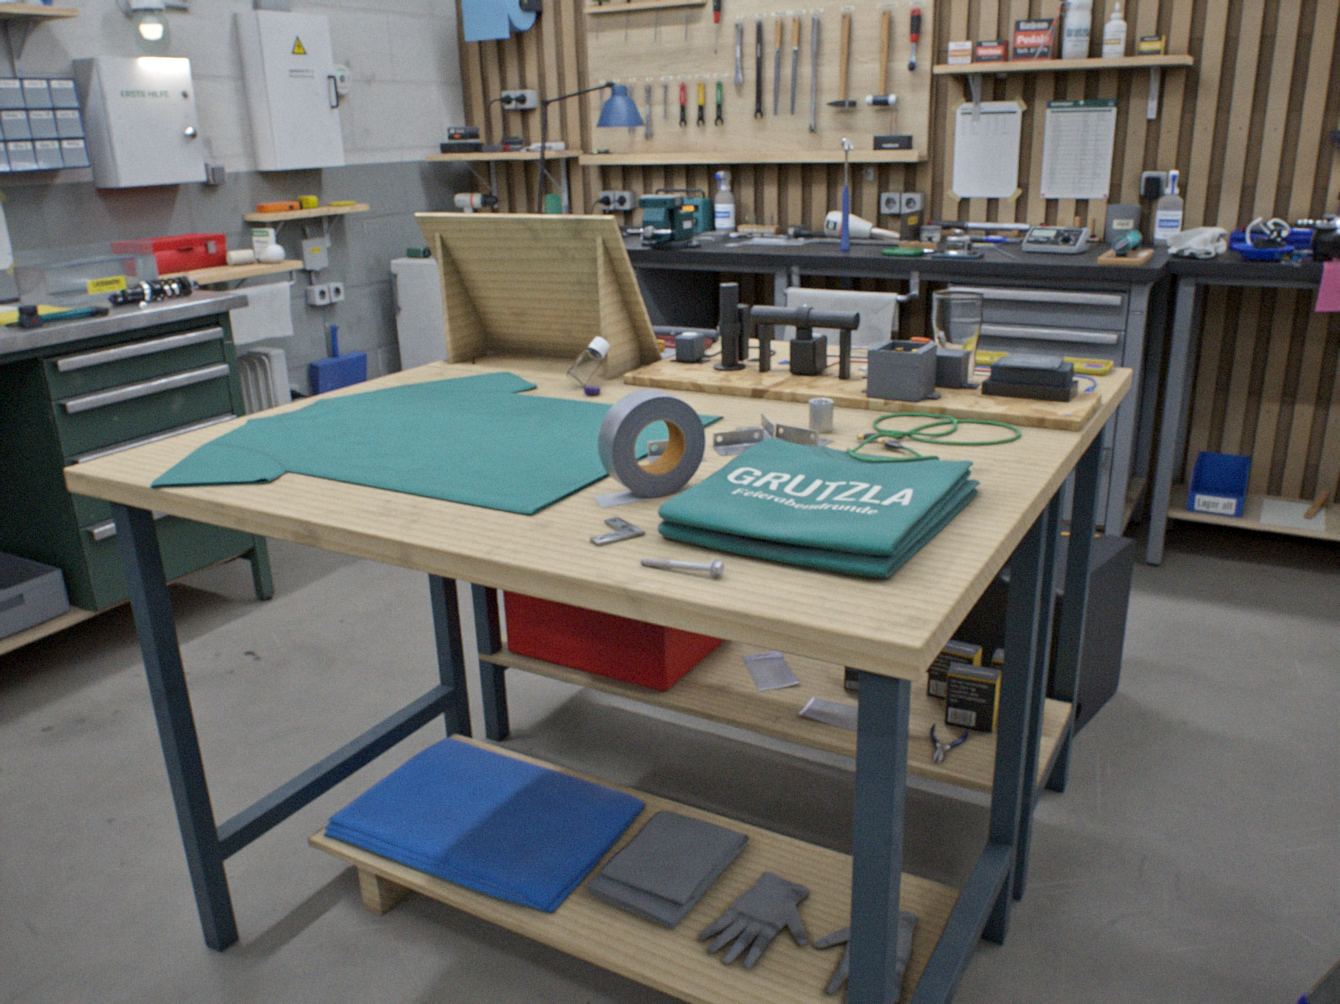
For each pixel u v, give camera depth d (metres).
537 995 1.708
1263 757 2.282
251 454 1.553
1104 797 2.166
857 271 3.253
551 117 4.320
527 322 2.137
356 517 1.296
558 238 1.931
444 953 1.802
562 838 1.865
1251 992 1.666
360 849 1.880
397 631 2.986
